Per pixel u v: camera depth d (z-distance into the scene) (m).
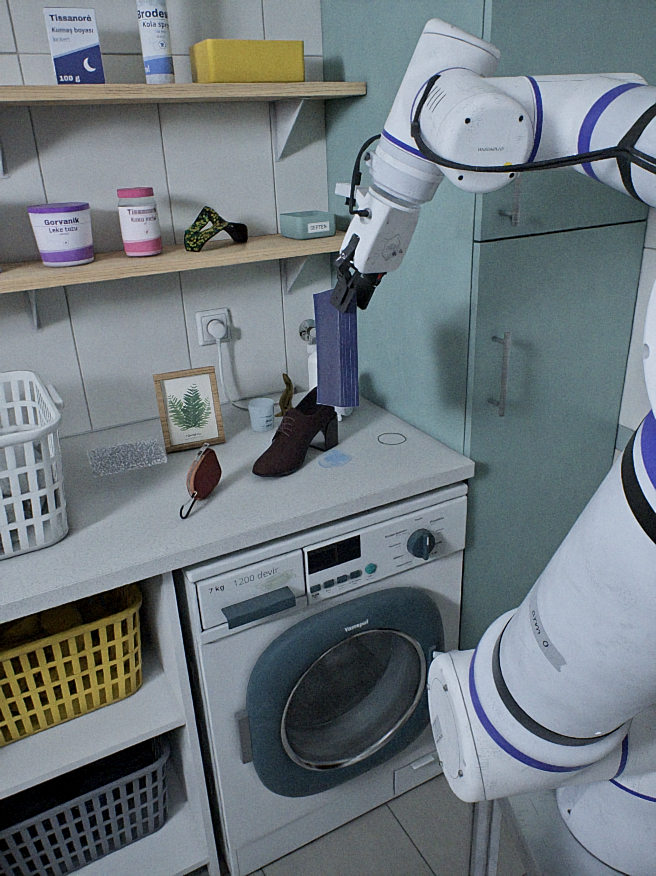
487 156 0.717
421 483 1.335
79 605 1.547
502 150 0.715
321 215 1.529
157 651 1.469
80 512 1.260
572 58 1.187
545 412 1.467
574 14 1.158
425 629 1.441
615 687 0.504
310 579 1.296
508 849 1.578
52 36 1.209
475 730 0.703
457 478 1.377
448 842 1.599
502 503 1.504
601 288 1.417
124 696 1.366
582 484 1.614
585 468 1.599
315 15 1.519
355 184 0.971
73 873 1.458
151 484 1.350
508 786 0.721
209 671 1.269
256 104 1.525
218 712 1.315
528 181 1.234
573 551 0.480
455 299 1.326
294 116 1.471
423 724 1.553
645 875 0.804
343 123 1.539
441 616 1.528
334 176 1.627
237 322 1.683
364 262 0.935
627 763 0.737
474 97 0.695
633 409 1.558
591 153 0.632
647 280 1.450
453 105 0.710
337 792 1.570
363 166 1.507
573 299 1.390
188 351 1.650
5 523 1.097
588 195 1.312
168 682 1.411
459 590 1.526
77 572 1.085
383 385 1.645
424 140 0.773
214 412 1.501
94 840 1.520
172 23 1.392
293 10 1.493
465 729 0.712
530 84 0.739
